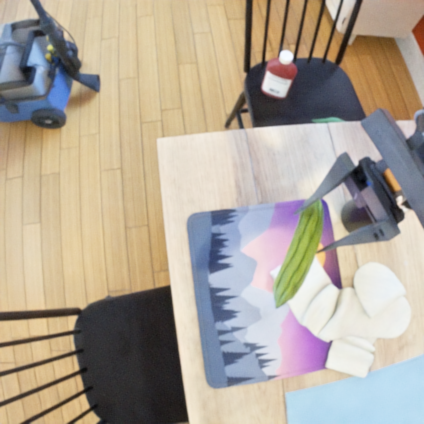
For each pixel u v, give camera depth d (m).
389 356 0.552
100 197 1.396
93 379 0.822
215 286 0.578
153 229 1.370
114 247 1.352
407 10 1.310
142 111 1.486
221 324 0.564
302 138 0.643
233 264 0.587
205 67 1.542
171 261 0.589
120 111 1.485
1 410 1.178
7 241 1.348
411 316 0.568
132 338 0.850
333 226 0.606
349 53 1.586
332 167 0.360
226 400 0.536
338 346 0.542
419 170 0.263
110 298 0.874
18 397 0.546
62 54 1.207
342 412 0.527
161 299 0.874
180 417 0.804
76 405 1.202
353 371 0.532
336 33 1.615
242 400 0.536
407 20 1.380
